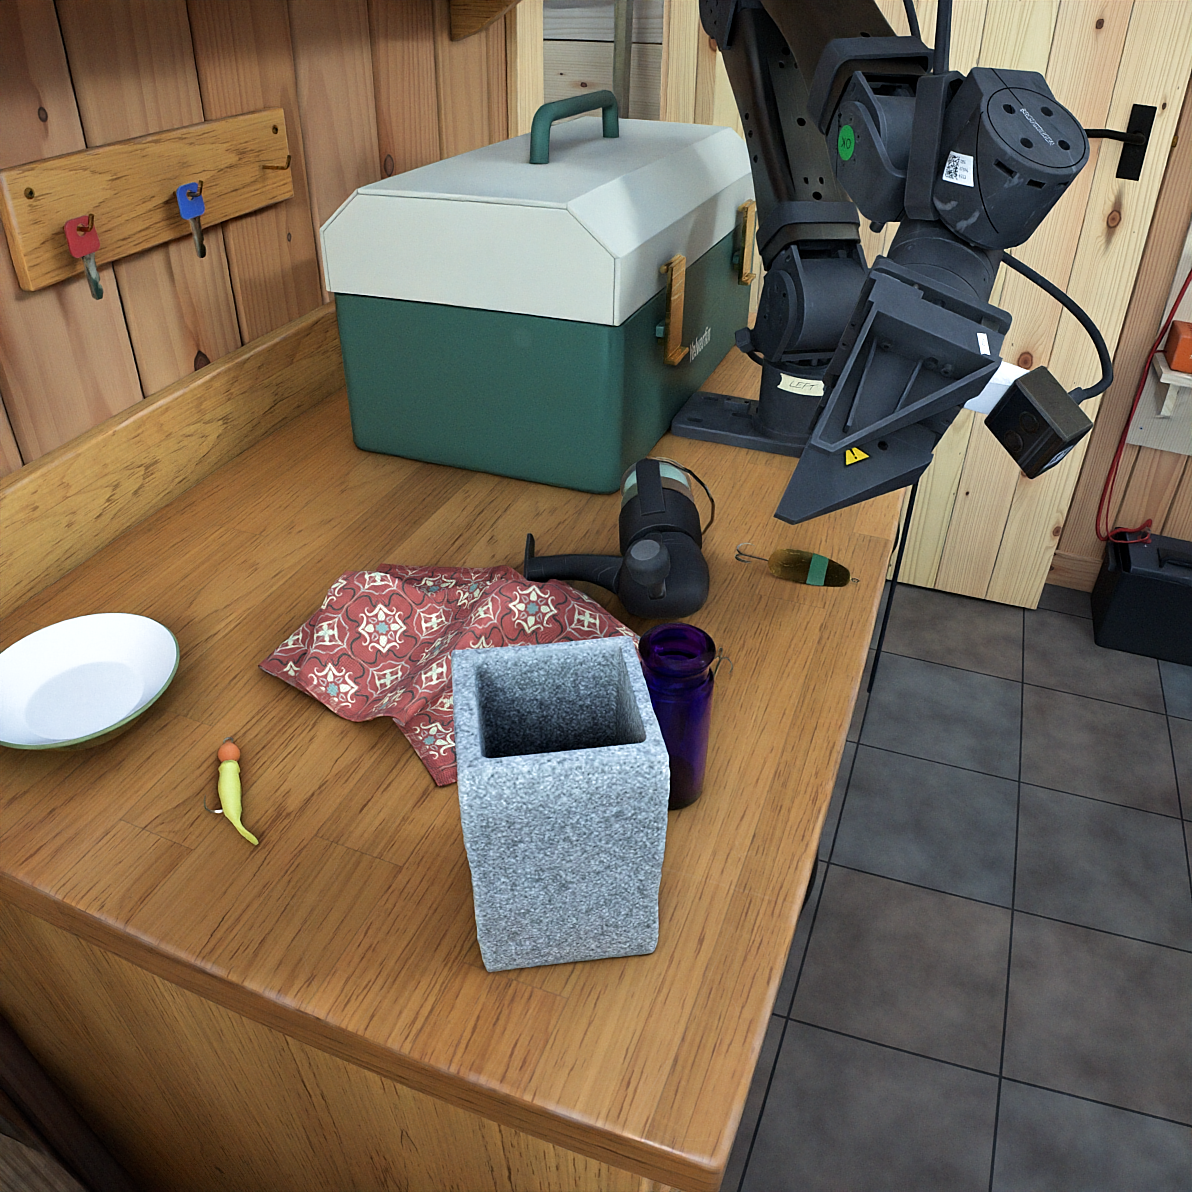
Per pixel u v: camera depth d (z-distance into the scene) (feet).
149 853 1.290
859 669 1.681
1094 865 4.965
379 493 2.169
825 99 1.820
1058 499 6.388
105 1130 2.204
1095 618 6.768
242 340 2.360
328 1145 1.540
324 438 2.408
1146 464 6.532
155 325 2.050
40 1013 1.780
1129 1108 3.811
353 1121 1.413
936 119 1.486
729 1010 1.124
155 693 1.462
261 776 1.426
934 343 1.399
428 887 1.267
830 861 5.006
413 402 2.199
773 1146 3.721
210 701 1.564
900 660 6.452
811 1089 3.934
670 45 5.709
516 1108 1.039
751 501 2.172
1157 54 4.742
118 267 1.914
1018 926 4.642
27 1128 2.116
